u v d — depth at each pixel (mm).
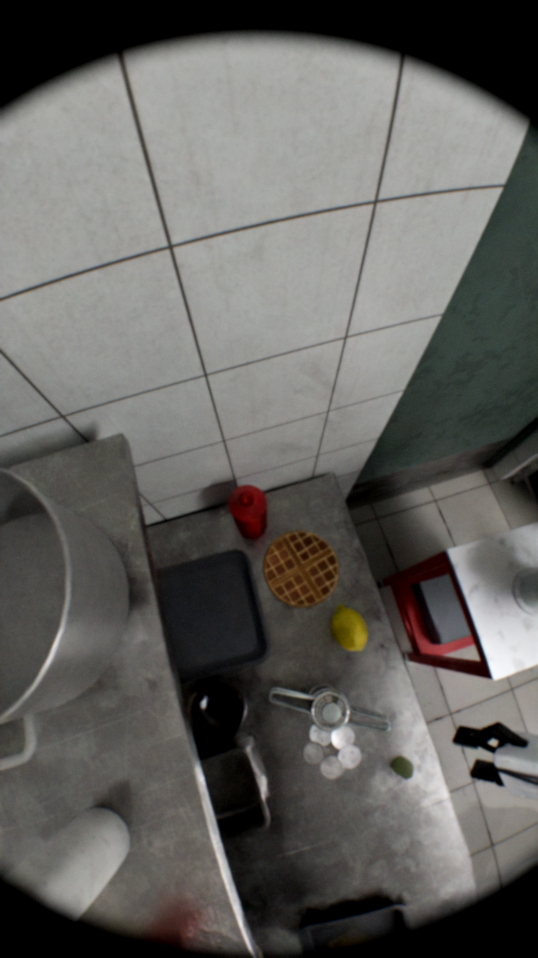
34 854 261
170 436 659
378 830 778
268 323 480
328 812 796
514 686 1627
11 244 298
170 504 947
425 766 815
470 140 311
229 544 992
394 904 720
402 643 1713
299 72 237
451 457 1682
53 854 262
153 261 358
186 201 313
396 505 1910
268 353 533
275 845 779
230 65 223
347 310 497
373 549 1848
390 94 263
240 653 908
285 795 811
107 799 366
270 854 773
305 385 633
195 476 838
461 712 1609
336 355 581
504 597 1003
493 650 963
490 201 383
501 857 1397
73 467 482
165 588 962
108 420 569
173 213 319
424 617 1510
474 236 427
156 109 240
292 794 811
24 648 412
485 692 1628
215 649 913
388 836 773
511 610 991
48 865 245
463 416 1272
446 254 445
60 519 328
